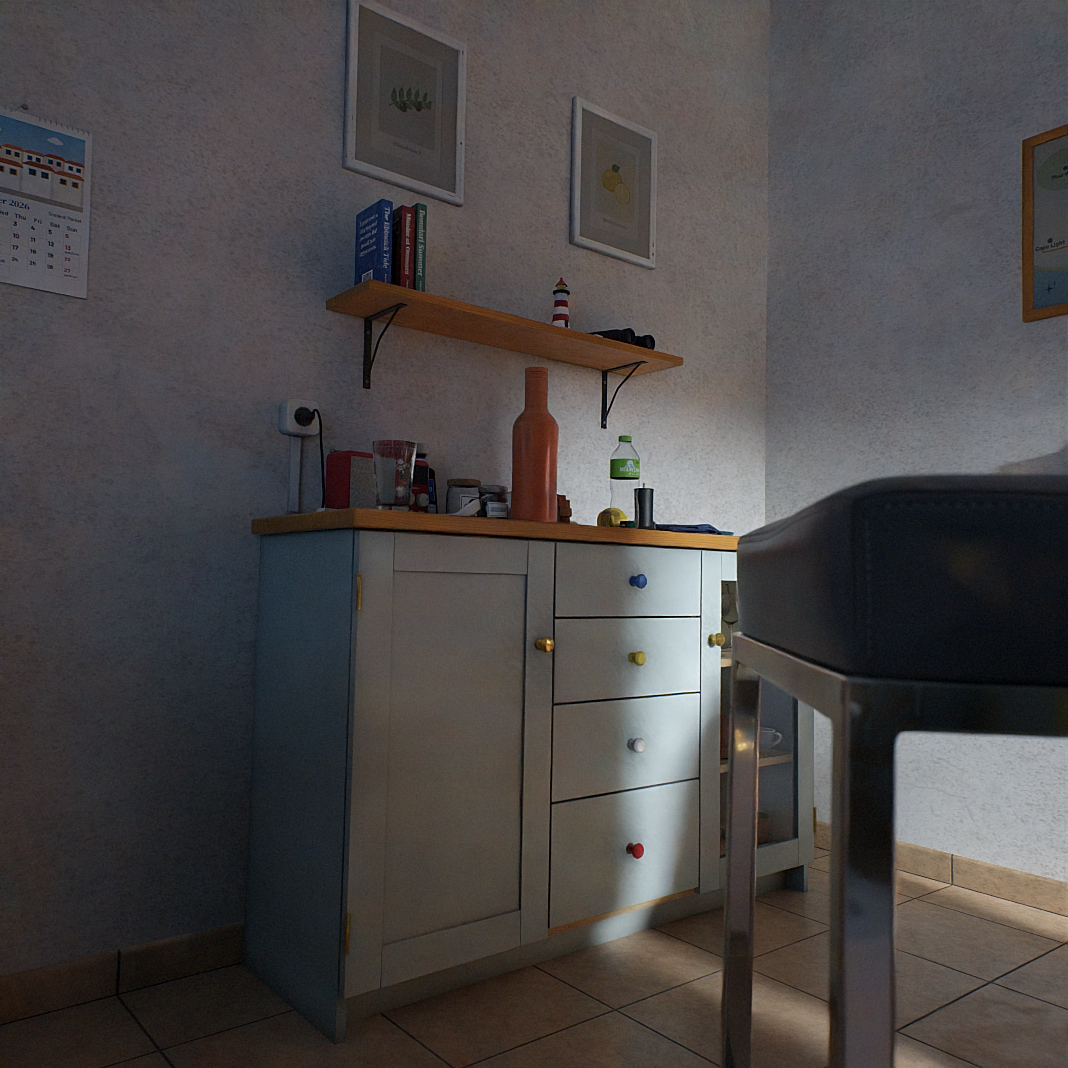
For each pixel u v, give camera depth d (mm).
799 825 2216
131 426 1689
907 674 380
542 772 1727
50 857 1586
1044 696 376
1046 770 2188
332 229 1956
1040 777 2197
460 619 1629
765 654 588
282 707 1694
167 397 1730
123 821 1660
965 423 2378
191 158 1775
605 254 2448
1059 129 2222
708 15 2752
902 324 2528
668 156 2624
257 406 1839
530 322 2042
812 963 1826
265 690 1758
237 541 1804
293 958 1603
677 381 2619
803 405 2761
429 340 2099
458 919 1607
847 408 2645
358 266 1917
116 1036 1493
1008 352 2304
